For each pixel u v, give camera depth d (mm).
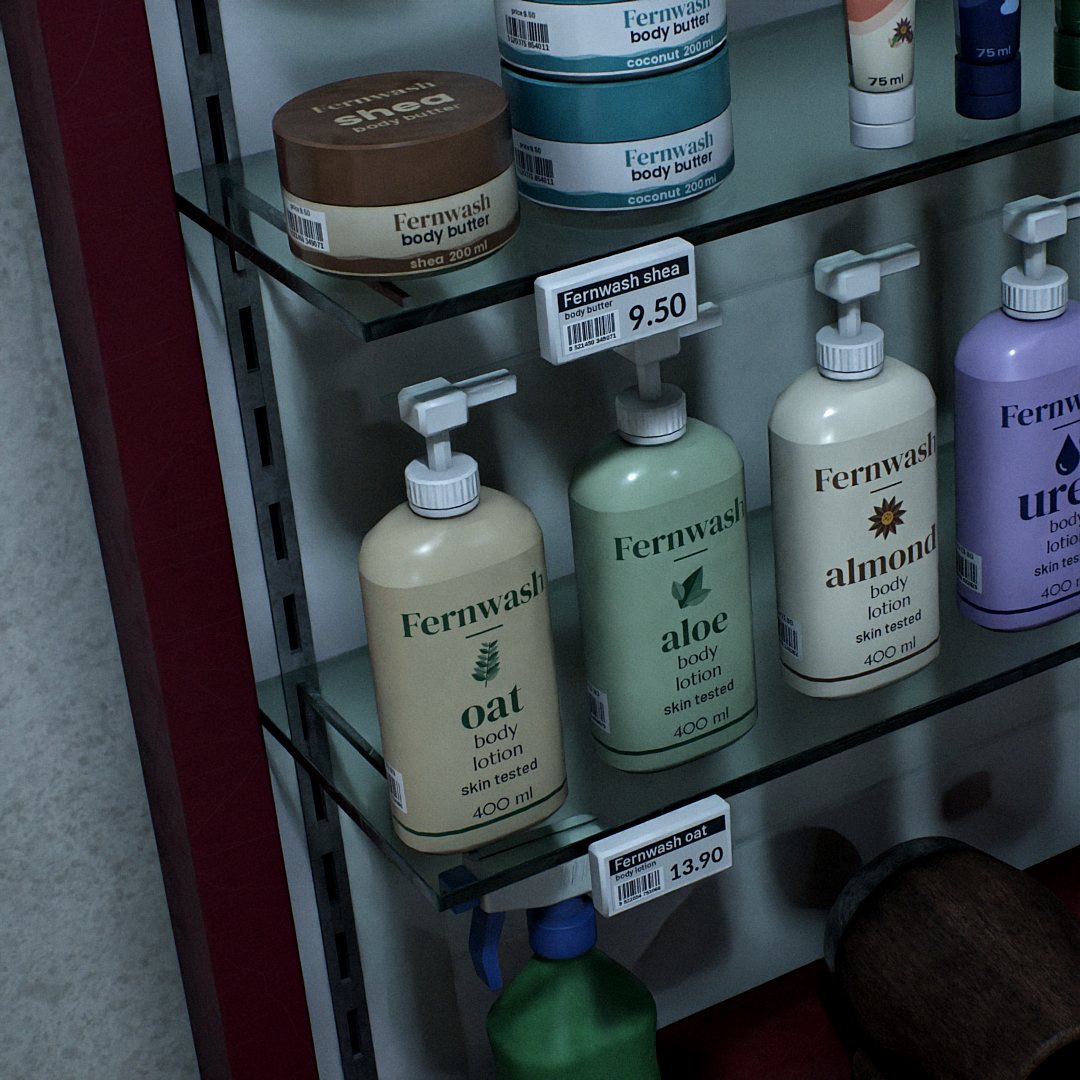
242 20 1096
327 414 1189
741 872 1432
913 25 1038
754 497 1336
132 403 1094
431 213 955
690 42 985
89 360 1098
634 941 1411
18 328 1121
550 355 965
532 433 1251
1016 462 1158
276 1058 1265
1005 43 1060
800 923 1471
